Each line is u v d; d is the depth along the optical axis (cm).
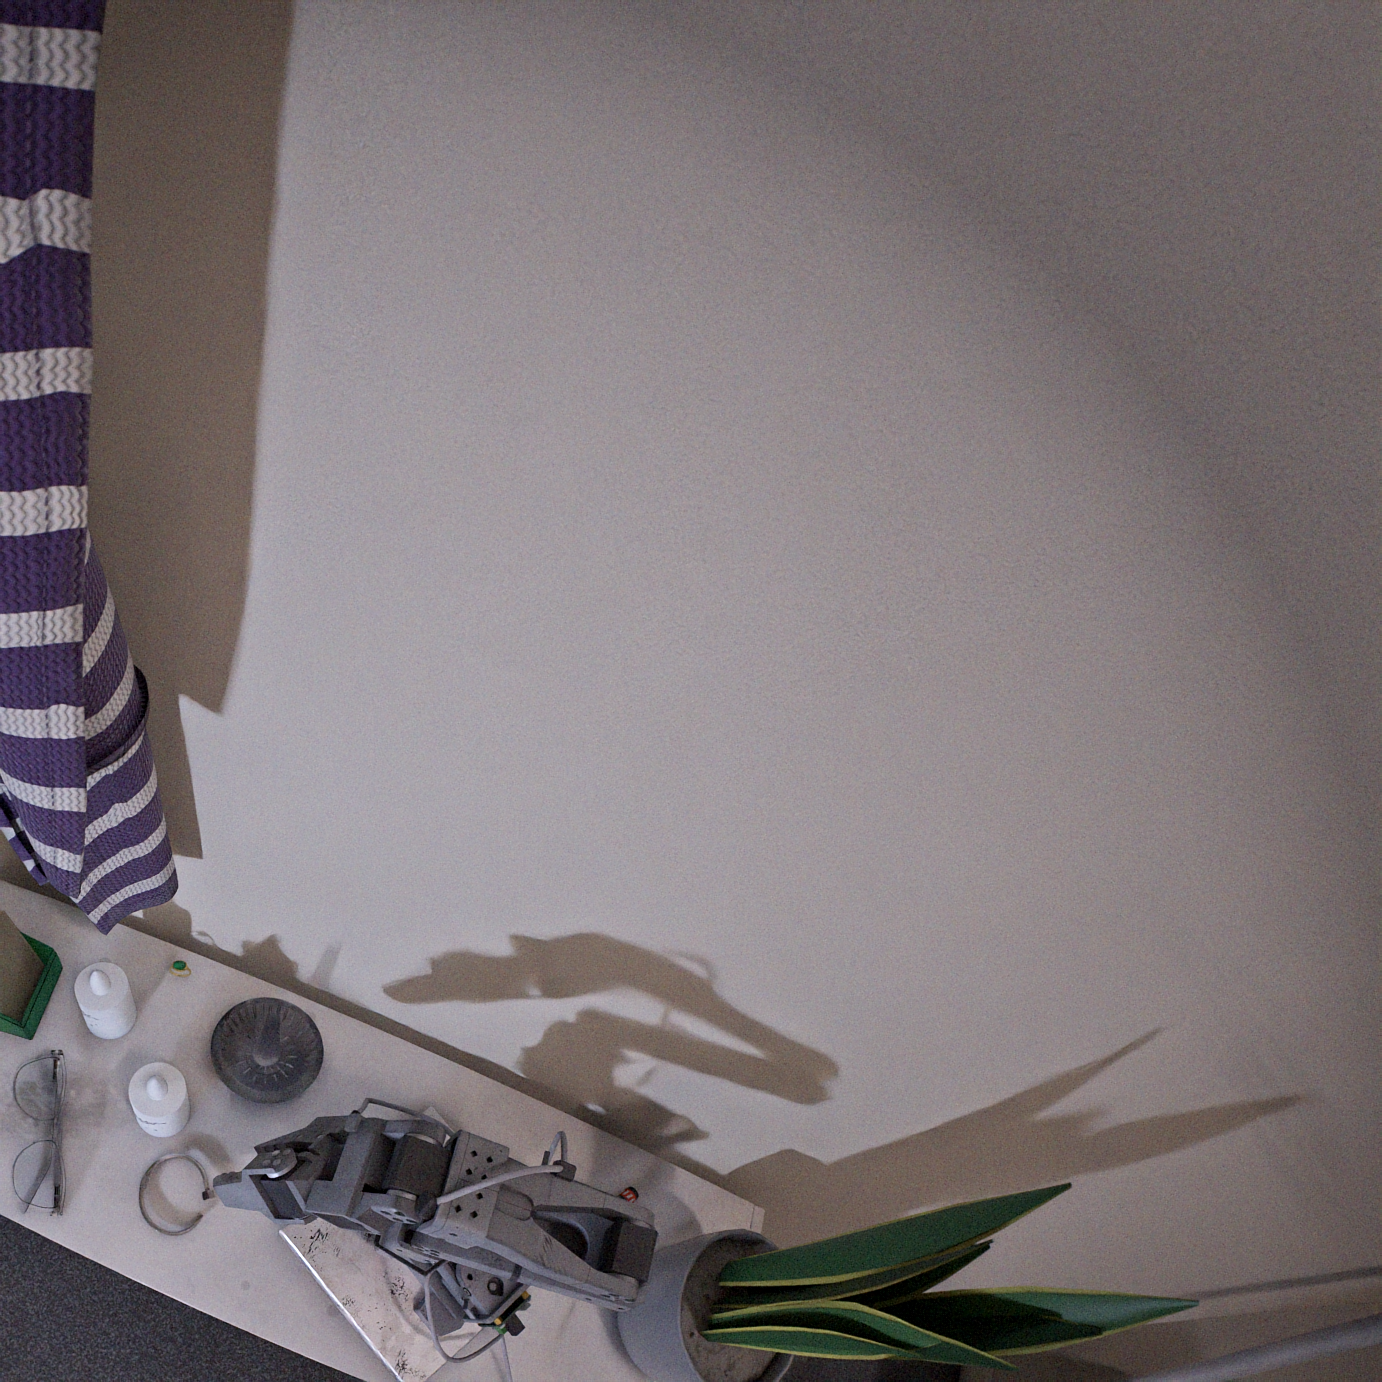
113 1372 116.9
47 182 7.5
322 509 22.5
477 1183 32.5
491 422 16.6
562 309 12.0
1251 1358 19.6
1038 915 19.5
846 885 25.8
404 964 52.0
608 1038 47.9
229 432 20.4
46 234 8.8
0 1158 56.1
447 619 25.1
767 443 12.6
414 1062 59.3
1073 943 19.0
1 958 54.0
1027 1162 31.8
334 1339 52.5
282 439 20.1
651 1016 43.0
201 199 11.8
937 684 15.6
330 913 50.1
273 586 26.9
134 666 33.7
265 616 28.7
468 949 46.5
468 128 7.8
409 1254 43.2
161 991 60.7
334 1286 51.9
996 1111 30.5
